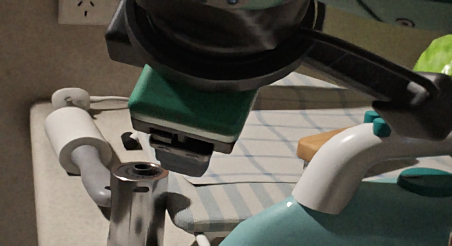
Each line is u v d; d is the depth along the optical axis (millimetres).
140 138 881
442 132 281
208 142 327
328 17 1224
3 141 1214
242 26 245
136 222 716
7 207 1256
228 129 291
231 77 271
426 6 196
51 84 1192
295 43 279
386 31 1248
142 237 723
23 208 1261
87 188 863
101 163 915
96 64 1192
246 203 736
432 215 613
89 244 807
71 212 868
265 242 619
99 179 866
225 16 242
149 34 278
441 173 643
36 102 1182
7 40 1157
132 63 326
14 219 1266
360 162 601
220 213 714
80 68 1190
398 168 831
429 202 617
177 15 255
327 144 610
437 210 614
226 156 833
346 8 212
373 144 599
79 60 1185
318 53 279
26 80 1184
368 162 603
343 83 283
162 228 734
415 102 275
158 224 726
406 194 620
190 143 326
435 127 279
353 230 613
